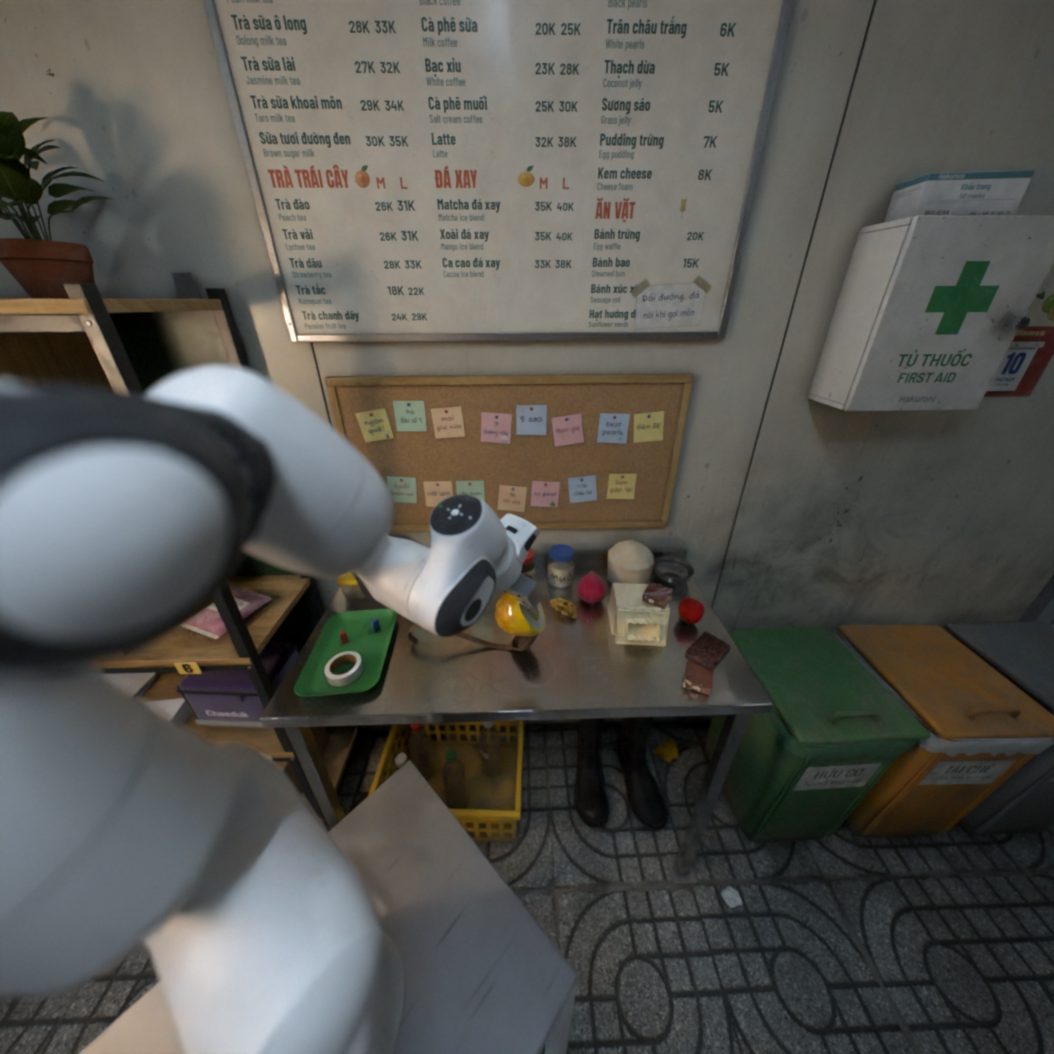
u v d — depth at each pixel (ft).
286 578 3.761
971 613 4.414
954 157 2.565
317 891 0.883
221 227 2.627
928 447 3.486
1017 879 3.771
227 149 2.448
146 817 0.638
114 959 0.637
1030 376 3.214
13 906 0.510
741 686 2.693
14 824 0.501
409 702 2.596
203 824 0.730
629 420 3.261
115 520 0.421
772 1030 2.999
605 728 5.116
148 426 0.477
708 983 3.206
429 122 2.390
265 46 2.225
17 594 0.376
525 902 3.642
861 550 3.977
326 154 2.444
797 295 2.907
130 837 0.615
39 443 0.388
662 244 2.708
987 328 2.631
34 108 2.340
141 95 2.328
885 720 3.207
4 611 0.374
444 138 2.425
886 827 3.935
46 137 2.400
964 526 3.879
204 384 0.736
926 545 3.971
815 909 3.592
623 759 4.627
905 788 3.543
